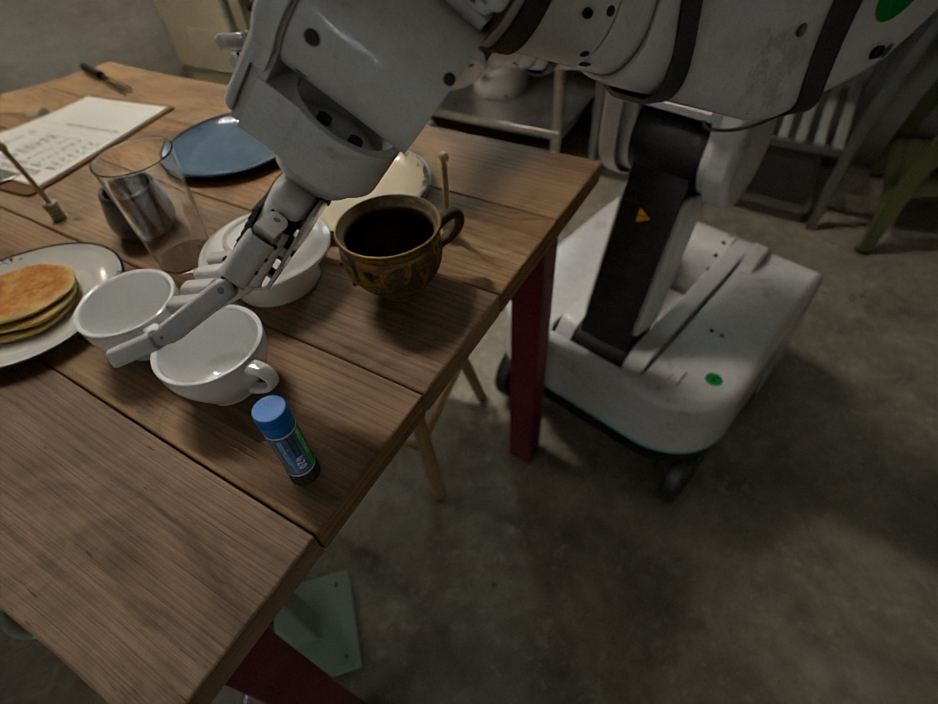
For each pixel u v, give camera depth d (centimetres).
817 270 167.5
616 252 93.3
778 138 167.6
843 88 188.5
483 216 68.3
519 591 109.6
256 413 37.9
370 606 109.7
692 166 77.9
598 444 131.3
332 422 48.4
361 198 72.4
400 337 55.0
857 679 96.1
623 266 93.4
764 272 113.3
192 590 39.1
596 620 104.9
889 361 141.8
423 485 127.1
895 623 101.5
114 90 107.4
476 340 56.8
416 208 56.4
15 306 57.8
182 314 30.4
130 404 51.4
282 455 40.7
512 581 111.1
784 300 107.4
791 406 134.6
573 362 103.4
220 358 53.0
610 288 96.9
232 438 48.0
